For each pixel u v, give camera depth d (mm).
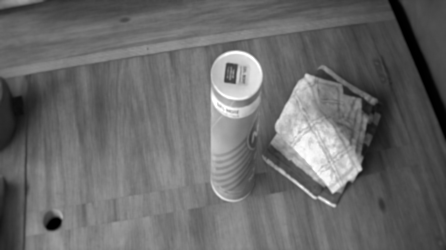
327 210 867
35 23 1062
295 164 900
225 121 767
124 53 1024
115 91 979
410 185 890
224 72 761
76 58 1017
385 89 991
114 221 852
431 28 1011
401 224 854
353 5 1098
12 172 892
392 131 944
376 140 934
